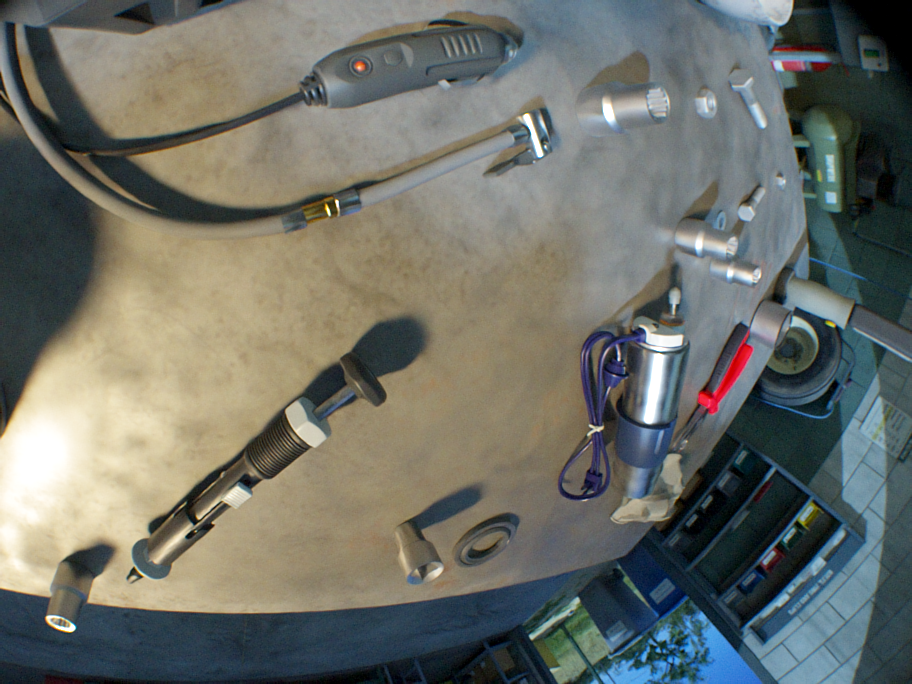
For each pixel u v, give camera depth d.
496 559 0.368
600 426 0.256
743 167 0.180
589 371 0.246
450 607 2.507
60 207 0.073
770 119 0.153
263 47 0.073
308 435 0.152
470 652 3.732
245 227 0.107
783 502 1.621
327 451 0.196
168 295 0.115
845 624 1.021
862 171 0.655
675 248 0.207
